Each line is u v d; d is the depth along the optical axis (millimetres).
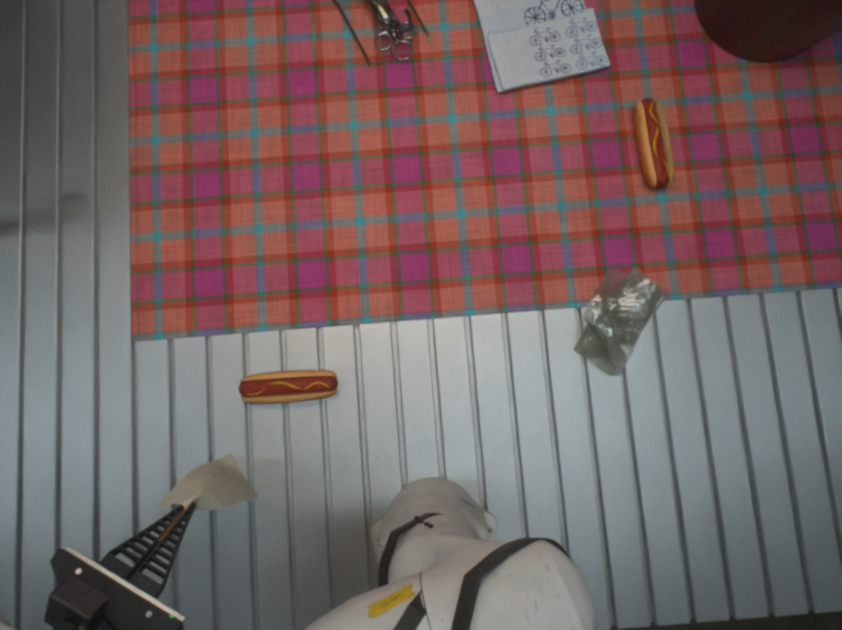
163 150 815
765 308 786
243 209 804
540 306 784
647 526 747
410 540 535
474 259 793
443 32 838
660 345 778
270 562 742
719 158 811
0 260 796
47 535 748
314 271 792
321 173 810
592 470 756
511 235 797
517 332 781
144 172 811
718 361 774
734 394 769
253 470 758
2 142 819
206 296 787
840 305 785
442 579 406
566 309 784
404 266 792
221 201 805
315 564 742
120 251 797
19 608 744
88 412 768
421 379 773
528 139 816
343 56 833
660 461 757
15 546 746
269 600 736
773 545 743
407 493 729
